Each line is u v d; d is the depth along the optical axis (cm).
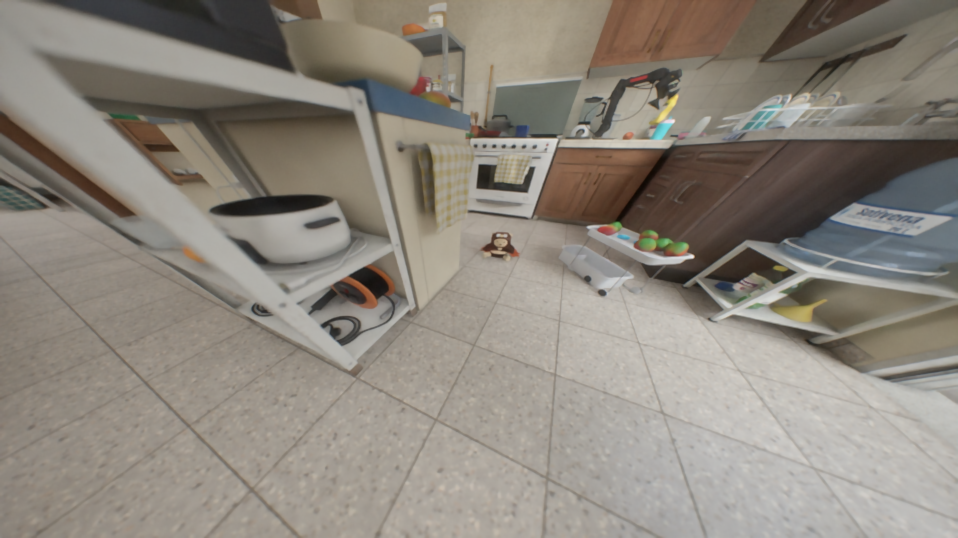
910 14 86.1
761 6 120.9
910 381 64.4
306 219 39.0
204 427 52.8
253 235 36.9
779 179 75.3
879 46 99.2
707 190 95.3
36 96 14.5
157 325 82.1
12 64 13.6
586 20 148.0
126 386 61.3
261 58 24.8
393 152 44.7
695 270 108.0
